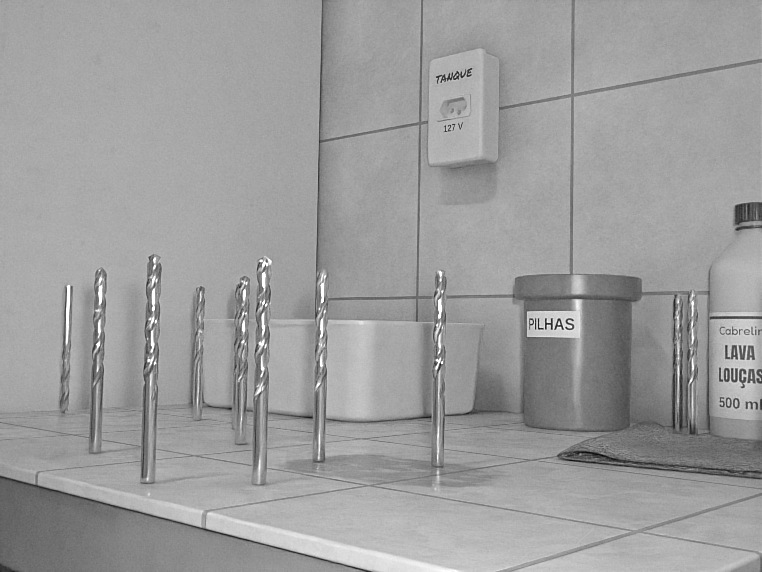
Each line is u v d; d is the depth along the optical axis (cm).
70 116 92.7
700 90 84.0
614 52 90.2
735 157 81.5
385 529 37.2
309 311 115.8
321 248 116.8
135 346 97.5
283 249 112.9
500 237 98.2
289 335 86.6
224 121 106.7
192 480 48.5
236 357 74.3
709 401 74.1
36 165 89.9
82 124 93.6
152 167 99.5
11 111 88.2
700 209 83.5
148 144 99.2
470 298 100.5
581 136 92.2
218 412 89.3
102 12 95.5
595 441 59.5
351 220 113.4
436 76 101.0
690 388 71.4
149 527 43.7
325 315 56.5
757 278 70.5
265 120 111.3
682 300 84.2
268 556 37.9
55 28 91.7
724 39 82.8
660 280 85.7
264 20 111.5
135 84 98.2
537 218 95.2
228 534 39.2
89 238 93.9
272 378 88.4
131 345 97.1
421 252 105.5
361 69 113.6
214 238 105.3
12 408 87.6
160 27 100.7
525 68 97.2
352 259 113.0
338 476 50.8
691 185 84.2
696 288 83.3
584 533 37.2
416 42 107.7
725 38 82.7
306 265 115.6
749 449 62.0
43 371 90.0
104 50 95.6
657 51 87.1
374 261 110.4
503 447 65.4
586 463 57.9
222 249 106.1
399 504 42.8
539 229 94.9
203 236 104.2
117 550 45.4
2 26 87.7
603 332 77.8
